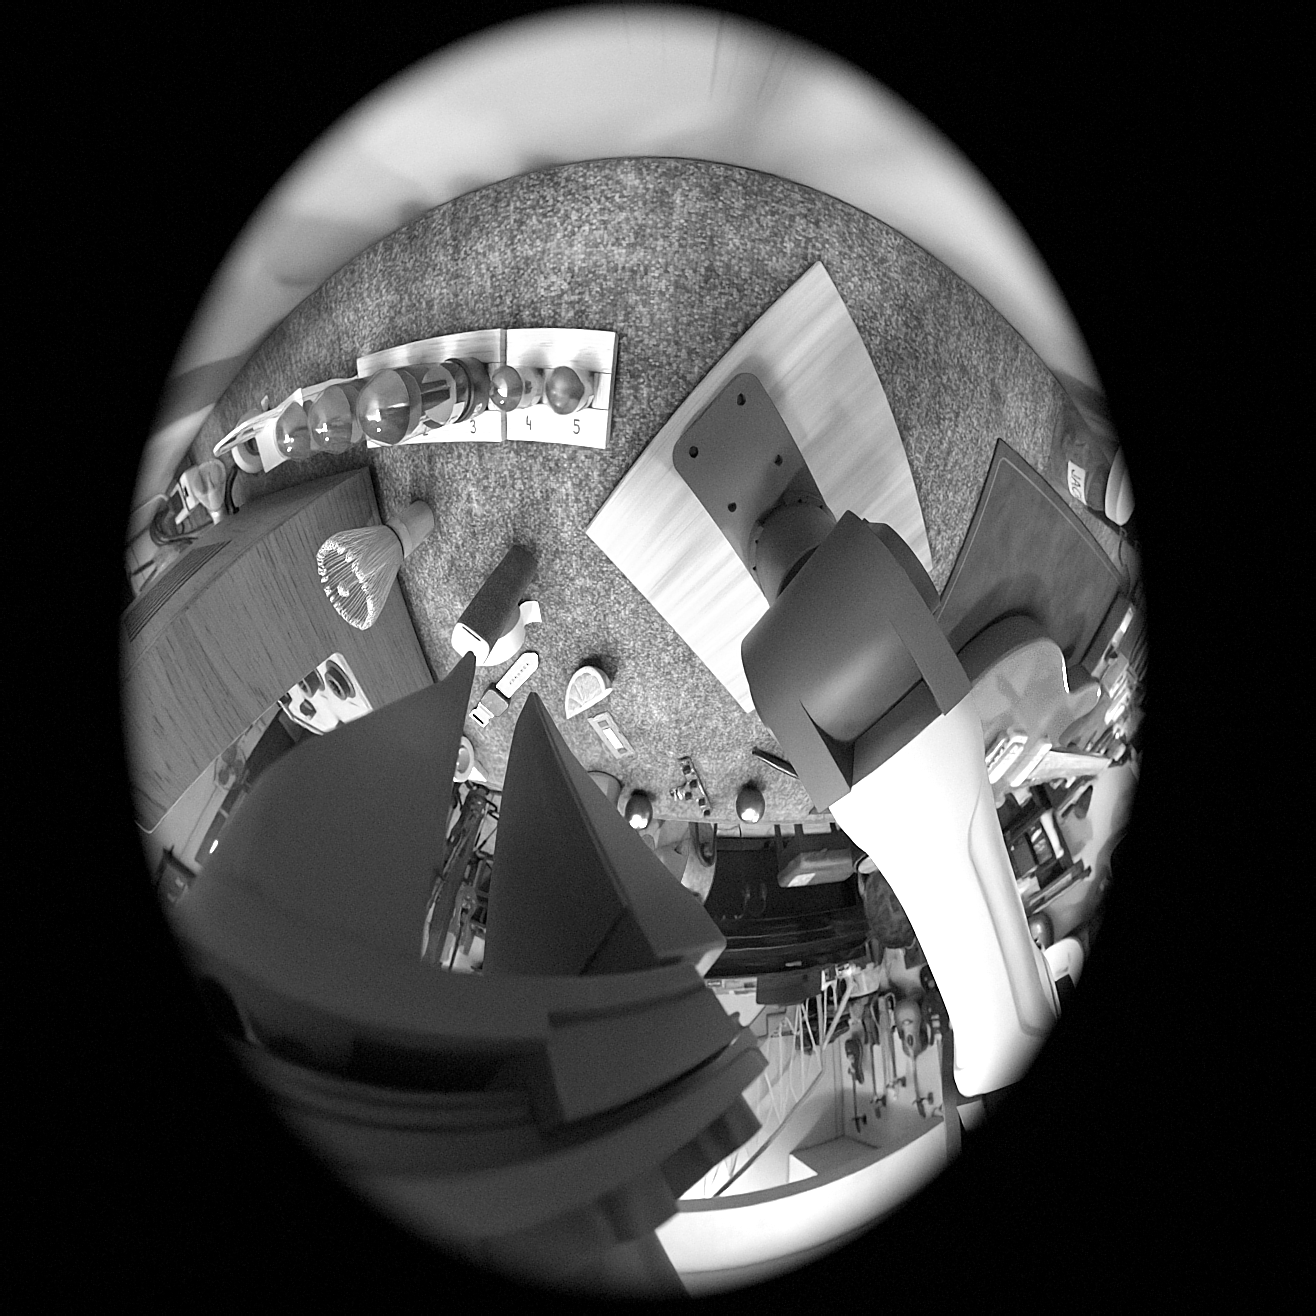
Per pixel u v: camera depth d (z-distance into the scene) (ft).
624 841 0.182
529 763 0.255
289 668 0.460
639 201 0.341
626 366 0.532
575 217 0.363
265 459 0.430
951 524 0.560
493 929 0.202
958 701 0.199
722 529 0.642
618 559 0.748
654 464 0.614
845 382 0.450
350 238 0.269
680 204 0.338
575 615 0.892
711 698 1.016
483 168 0.263
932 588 0.241
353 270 0.351
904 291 0.321
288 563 0.432
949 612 0.688
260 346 0.378
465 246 0.380
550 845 0.190
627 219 0.364
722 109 0.165
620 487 0.650
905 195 0.169
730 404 0.500
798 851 4.842
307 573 0.493
